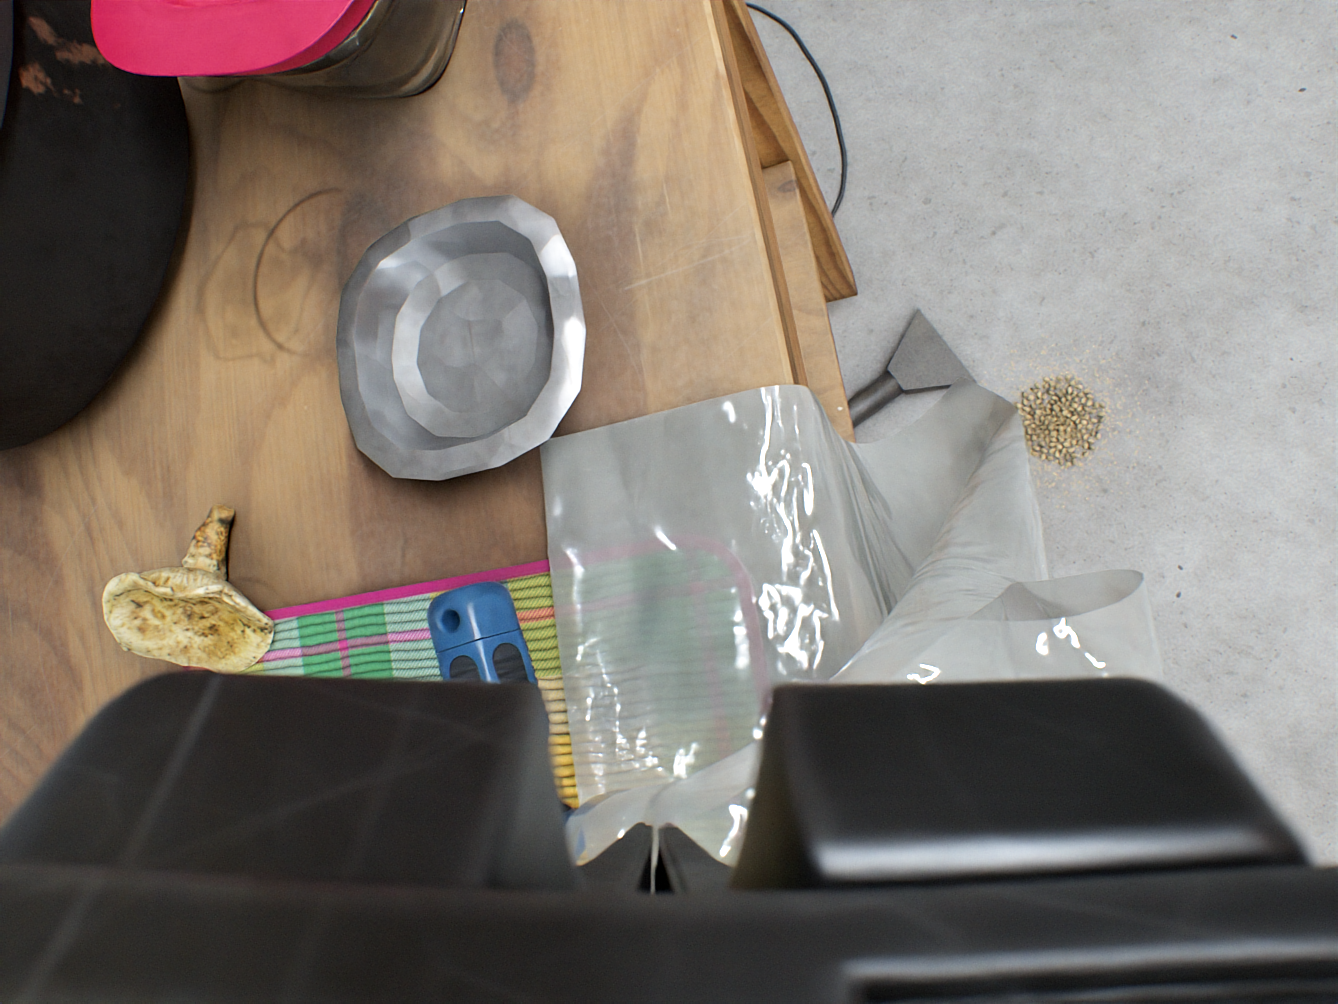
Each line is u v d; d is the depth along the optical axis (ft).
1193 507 3.226
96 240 1.035
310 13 0.802
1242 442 3.187
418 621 1.025
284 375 1.142
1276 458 3.141
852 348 3.726
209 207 1.224
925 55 3.735
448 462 0.960
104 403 1.259
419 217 1.007
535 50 1.064
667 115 0.996
